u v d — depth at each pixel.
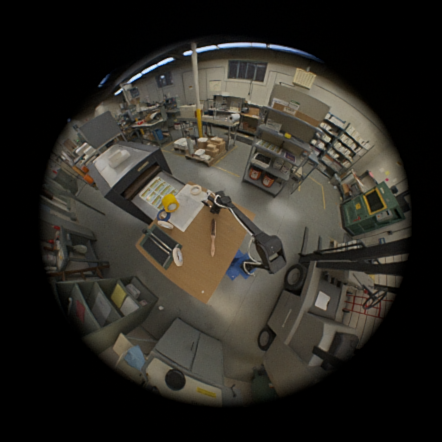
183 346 0.615
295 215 1.953
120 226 1.579
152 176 1.046
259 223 1.815
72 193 1.666
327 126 1.635
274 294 1.318
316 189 2.431
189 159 2.481
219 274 0.635
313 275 0.918
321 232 1.831
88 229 1.315
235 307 1.227
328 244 1.716
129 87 1.176
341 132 1.450
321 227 1.886
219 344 0.870
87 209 1.645
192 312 1.151
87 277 0.829
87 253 1.056
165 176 1.064
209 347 0.756
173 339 0.645
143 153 0.854
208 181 2.151
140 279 1.253
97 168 0.784
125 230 1.560
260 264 0.417
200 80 2.115
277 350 0.575
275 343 0.671
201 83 2.236
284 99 0.782
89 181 0.686
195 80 1.063
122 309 0.697
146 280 1.264
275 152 1.299
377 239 1.044
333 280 0.839
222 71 1.652
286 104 0.759
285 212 1.961
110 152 0.953
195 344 0.714
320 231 1.839
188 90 2.617
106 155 0.923
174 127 3.757
